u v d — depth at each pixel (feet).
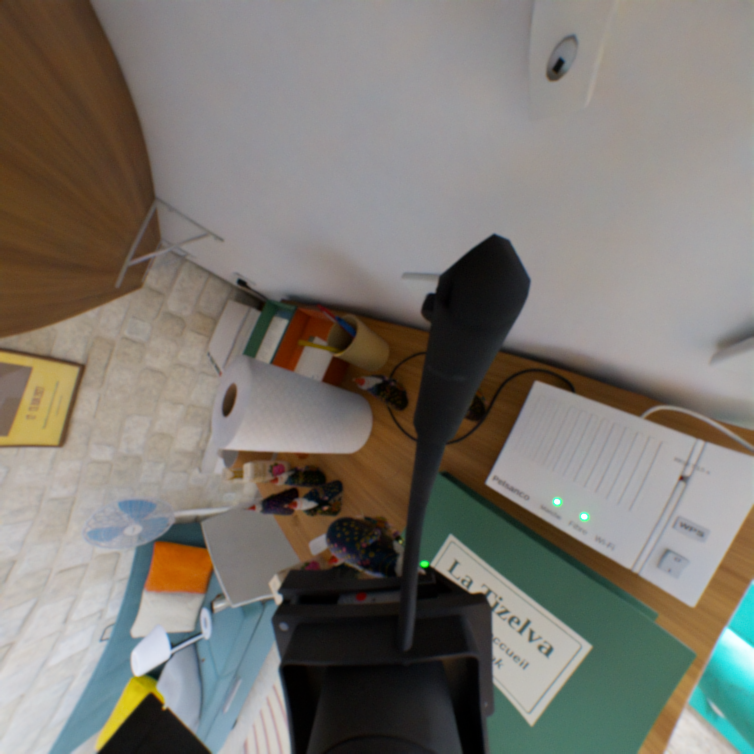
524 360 0.965
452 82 0.238
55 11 0.290
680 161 0.207
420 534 0.279
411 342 1.347
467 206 0.435
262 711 4.142
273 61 0.284
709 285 0.301
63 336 2.395
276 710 3.926
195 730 3.272
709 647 0.473
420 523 0.267
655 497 0.537
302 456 1.613
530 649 0.593
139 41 0.341
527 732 0.535
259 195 0.713
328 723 0.181
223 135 0.475
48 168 0.336
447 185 0.407
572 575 0.600
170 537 3.892
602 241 0.349
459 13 0.186
